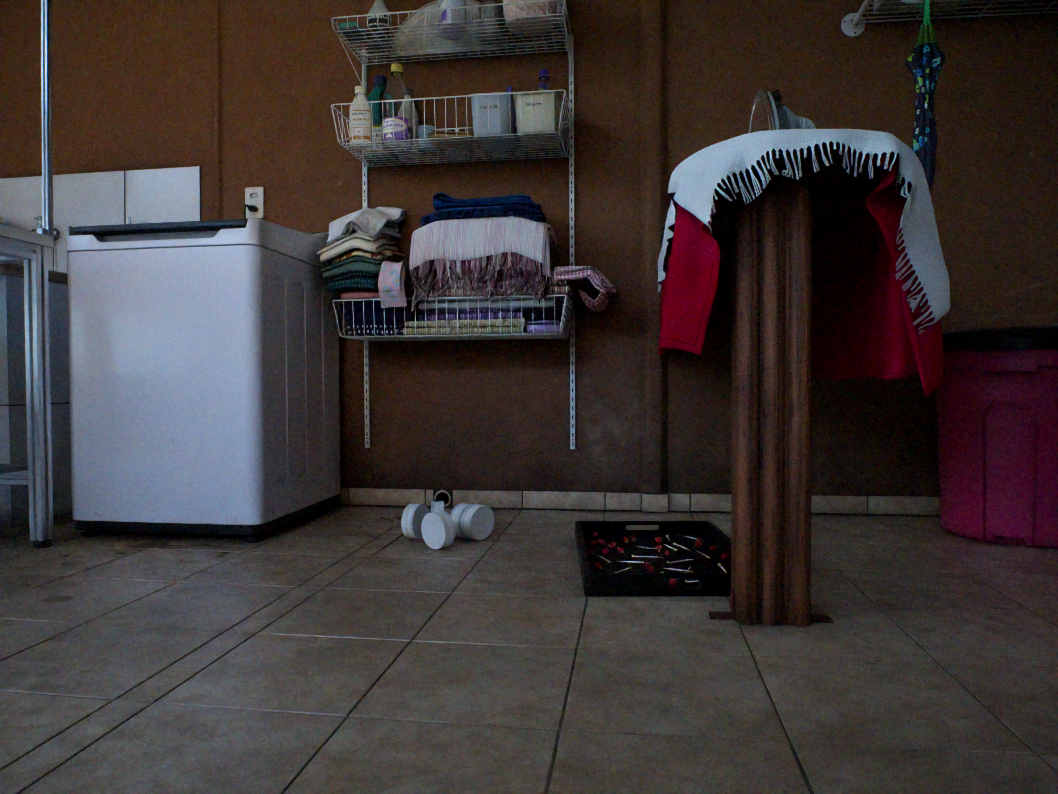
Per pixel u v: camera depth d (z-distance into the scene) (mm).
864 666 1165
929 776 836
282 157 2722
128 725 973
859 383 2458
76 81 2834
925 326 1321
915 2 2096
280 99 2718
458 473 2658
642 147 2530
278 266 2185
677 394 2543
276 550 1999
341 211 2695
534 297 2326
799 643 1271
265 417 2106
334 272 2376
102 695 1067
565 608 1479
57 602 1521
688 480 2545
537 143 2405
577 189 2573
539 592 1594
